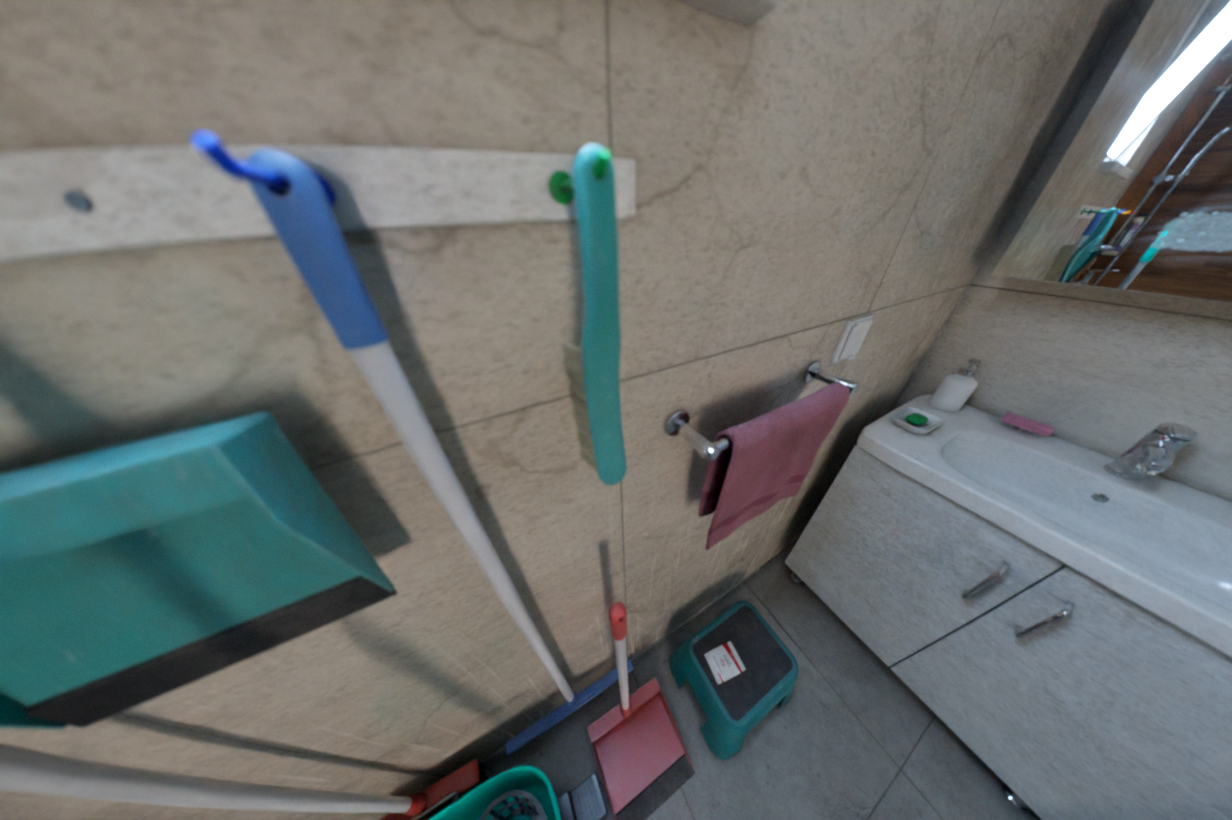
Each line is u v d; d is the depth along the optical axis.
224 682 0.282
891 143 0.367
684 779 0.762
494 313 0.241
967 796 0.707
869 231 0.438
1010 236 0.695
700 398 0.438
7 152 0.103
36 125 0.107
